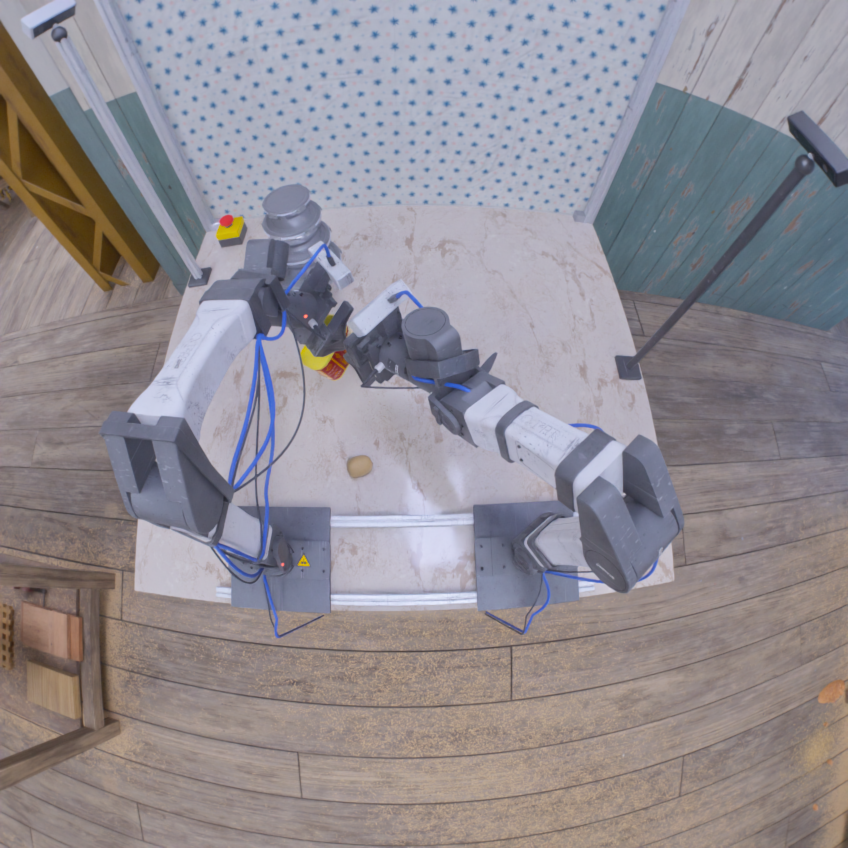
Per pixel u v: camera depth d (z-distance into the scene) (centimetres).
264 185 89.7
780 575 137.7
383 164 87.5
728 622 132.1
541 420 39.4
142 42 44.3
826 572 136.8
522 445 39.2
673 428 160.0
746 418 163.1
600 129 73.2
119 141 48.9
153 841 95.0
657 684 125.2
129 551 138.0
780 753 108.1
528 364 86.1
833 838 84.6
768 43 54.3
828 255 126.6
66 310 178.1
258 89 62.3
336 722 121.5
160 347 168.5
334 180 91.3
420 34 53.8
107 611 128.9
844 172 23.1
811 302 164.3
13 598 110.1
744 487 151.7
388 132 78.0
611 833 103.2
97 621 117.4
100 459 150.0
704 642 129.9
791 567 138.7
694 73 71.6
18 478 144.9
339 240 97.0
